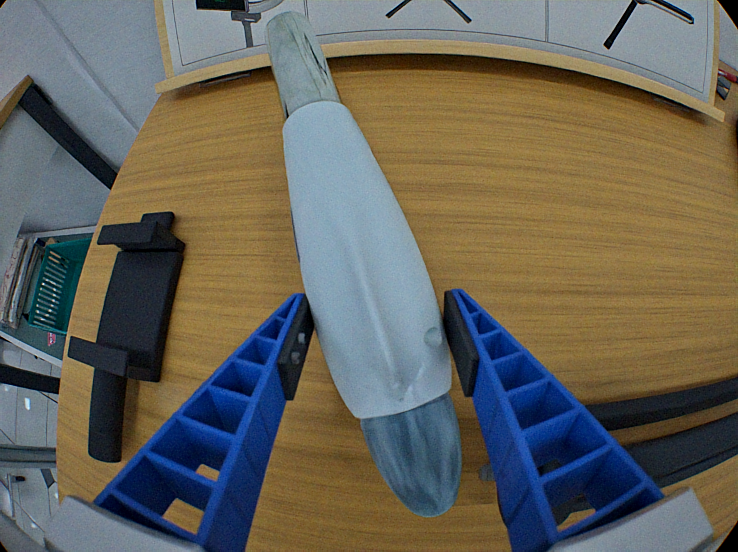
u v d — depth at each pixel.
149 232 0.132
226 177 0.170
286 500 0.111
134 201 0.177
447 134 0.160
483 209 0.143
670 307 0.113
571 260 0.129
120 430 0.118
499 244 0.136
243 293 0.144
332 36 0.177
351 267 0.080
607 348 0.114
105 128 0.467
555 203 0.139
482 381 0.063
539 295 0.126
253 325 0.138
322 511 0.108
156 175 0.181
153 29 0.297
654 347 0.109
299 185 0.093
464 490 0.104
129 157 0.195
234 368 0.068
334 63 0.194
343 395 0.085
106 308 0.143
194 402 0.055
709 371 0.097
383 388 0.076
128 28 0.284
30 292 0.818
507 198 0.143
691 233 0.122
